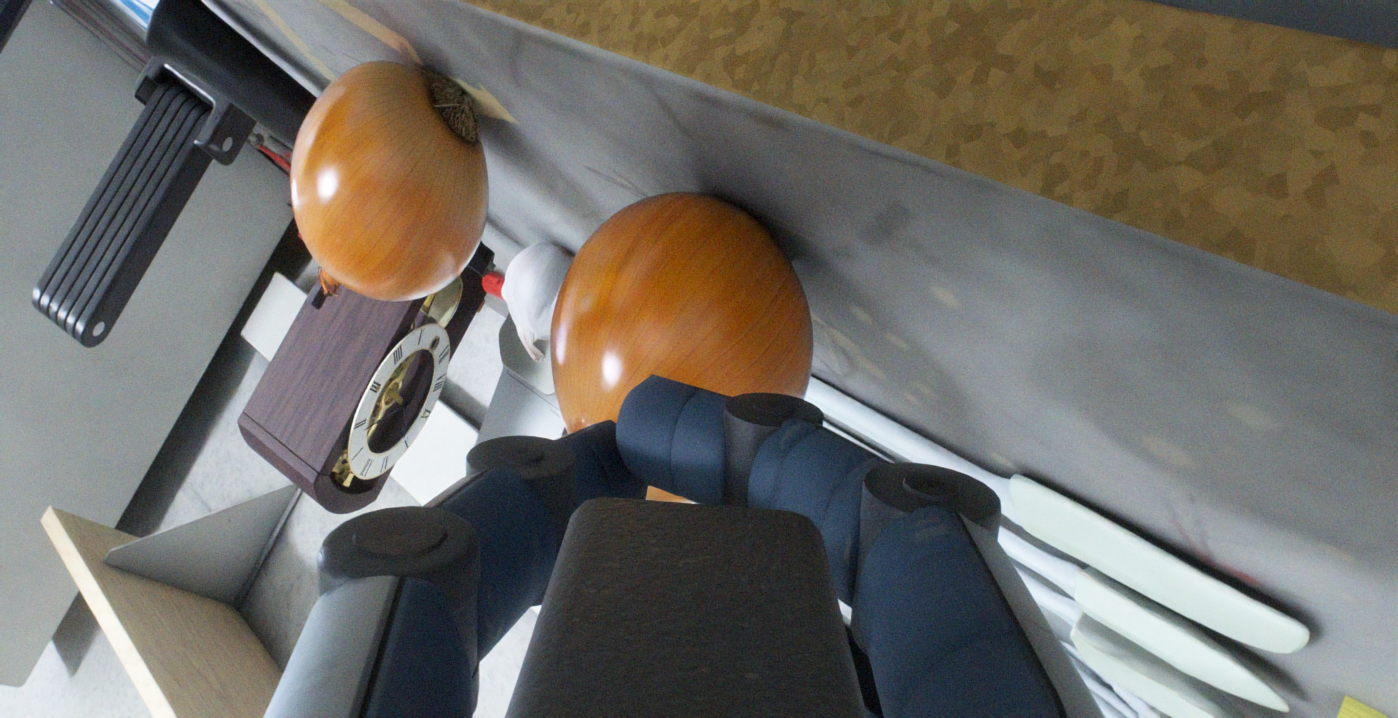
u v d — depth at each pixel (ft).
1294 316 0.486
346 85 1.113
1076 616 1.354
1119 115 0.544
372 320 2.623
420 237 1.119
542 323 1.599
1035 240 0.588
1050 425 0.853
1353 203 0.468
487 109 1.172
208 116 2.065
